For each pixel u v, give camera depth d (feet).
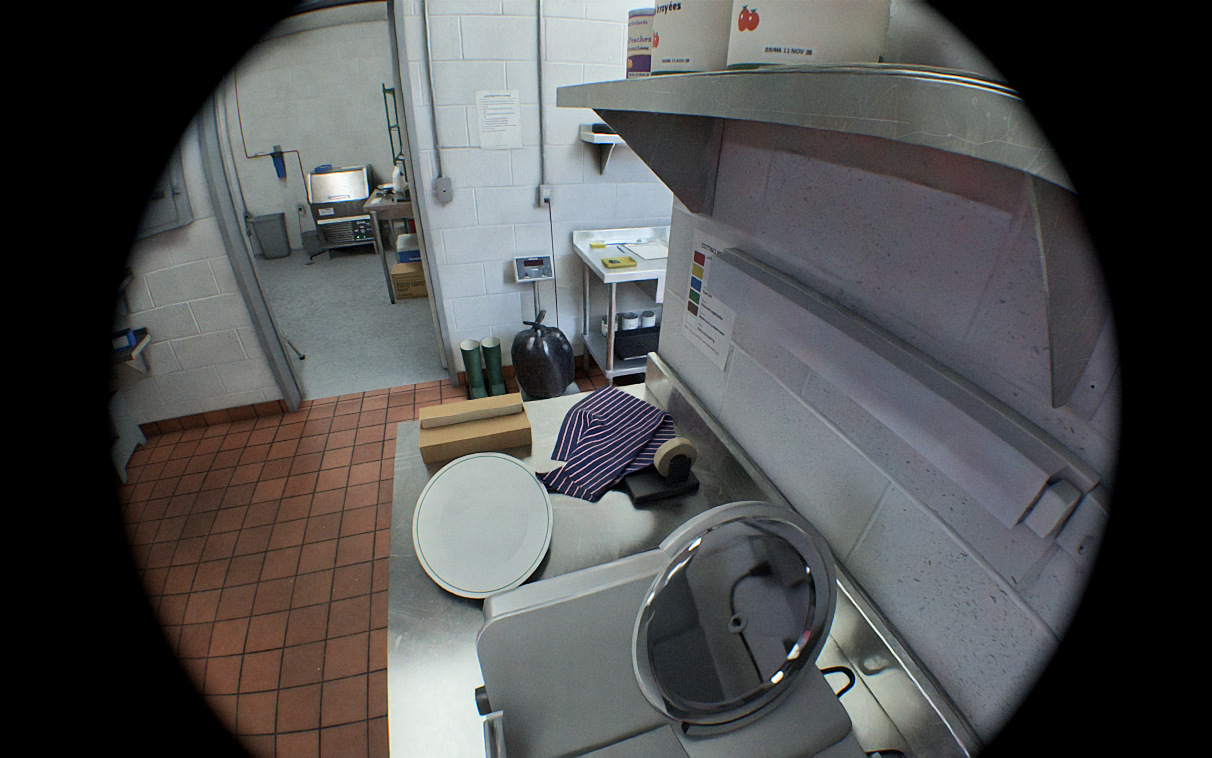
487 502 2.881
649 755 1.350
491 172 7.312
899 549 1.862
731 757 1.532
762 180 2.326
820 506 2.333
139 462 6.860
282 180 15.939
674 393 3.602
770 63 1.205
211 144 5.619
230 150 14.549
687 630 1.510
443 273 7.989
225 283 6.718
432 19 5.763
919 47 1.327
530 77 6.676
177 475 6.723
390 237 17.455
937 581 1.685
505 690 1.304
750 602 1.584
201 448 7.334
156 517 5.921
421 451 3.118
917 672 1.732
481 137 6.948
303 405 8.566
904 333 1.691
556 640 1.343
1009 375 1.319
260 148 14.990
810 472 2.371
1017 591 1.349
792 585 1.639
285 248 16.604
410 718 1.820
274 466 7.102
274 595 5.185
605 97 1.849
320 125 15.397
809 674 1.795
